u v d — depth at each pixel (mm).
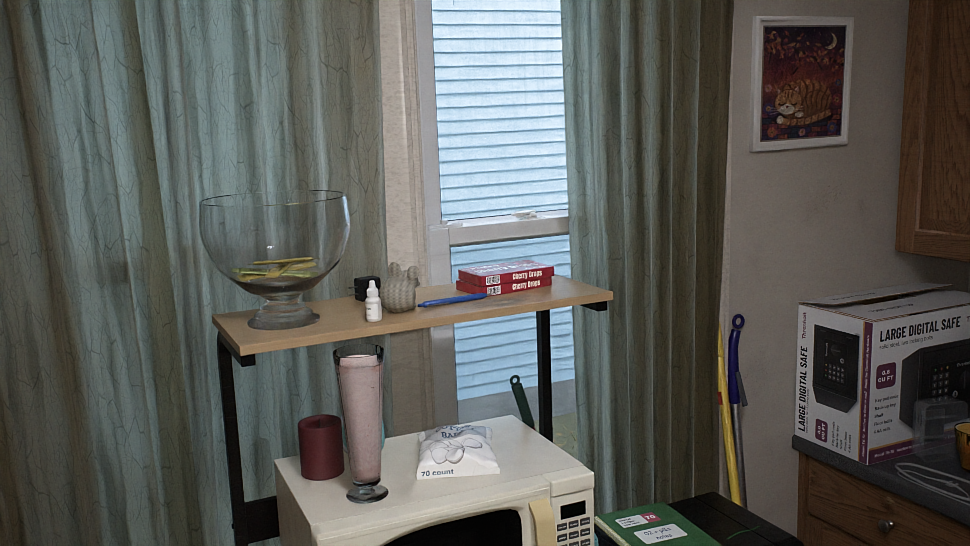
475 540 1407
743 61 2123
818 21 2181
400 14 1729
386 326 1427
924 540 2078
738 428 2245
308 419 1500
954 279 2559
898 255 2448
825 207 2307
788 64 2165
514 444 1587
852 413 2195
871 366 2128
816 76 2208
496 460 1520
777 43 2140
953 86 2210
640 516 1866
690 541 1756
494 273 1612
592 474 1458
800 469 2404
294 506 1421
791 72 2173
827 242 2329
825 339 2244
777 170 2220
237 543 1606
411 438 1634
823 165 2282
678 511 1904
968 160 2197
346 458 1554
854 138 2313
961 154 2211
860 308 2216
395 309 1488
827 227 2321
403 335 1839
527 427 1667
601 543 1829
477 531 1406
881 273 2431
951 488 2043
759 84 2131
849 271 2379
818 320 2258
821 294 2349
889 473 2127
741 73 2126
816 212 2297
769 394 2325
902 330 2153
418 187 1805
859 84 2291
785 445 2378
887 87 2334
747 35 2116
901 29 2322
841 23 2214
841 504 2289
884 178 2381
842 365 2205
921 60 2279
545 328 1814
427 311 1506
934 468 2150
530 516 1422
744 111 2148
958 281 2568
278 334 1391
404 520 1334
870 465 2174
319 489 1434
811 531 2395
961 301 2254
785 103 2180
